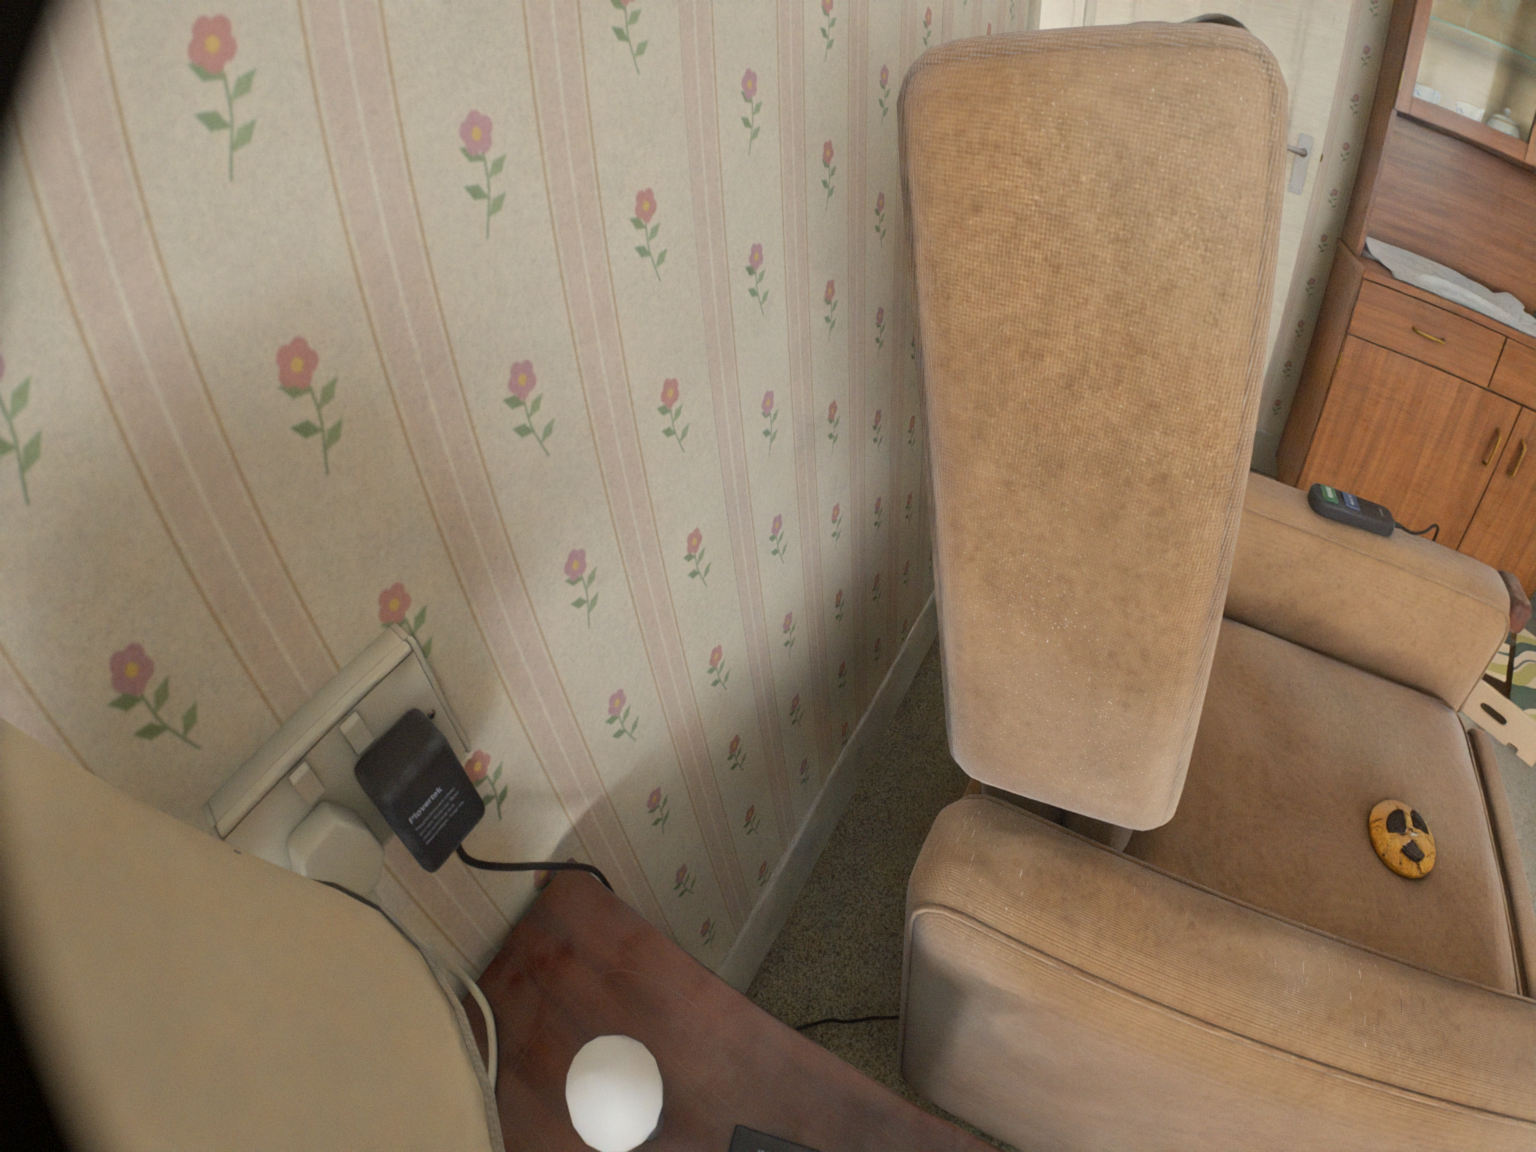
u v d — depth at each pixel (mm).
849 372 795
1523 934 542
